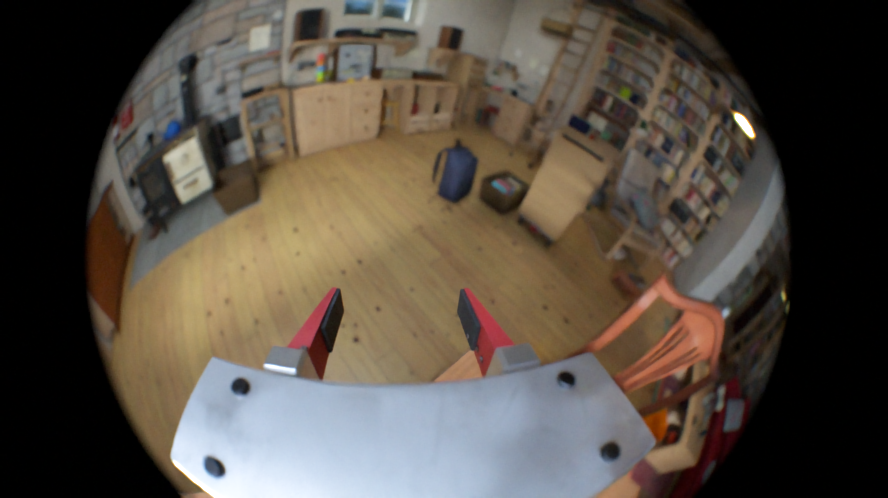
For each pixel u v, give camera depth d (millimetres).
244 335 801
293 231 1299
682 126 1301
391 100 2324
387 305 1120
